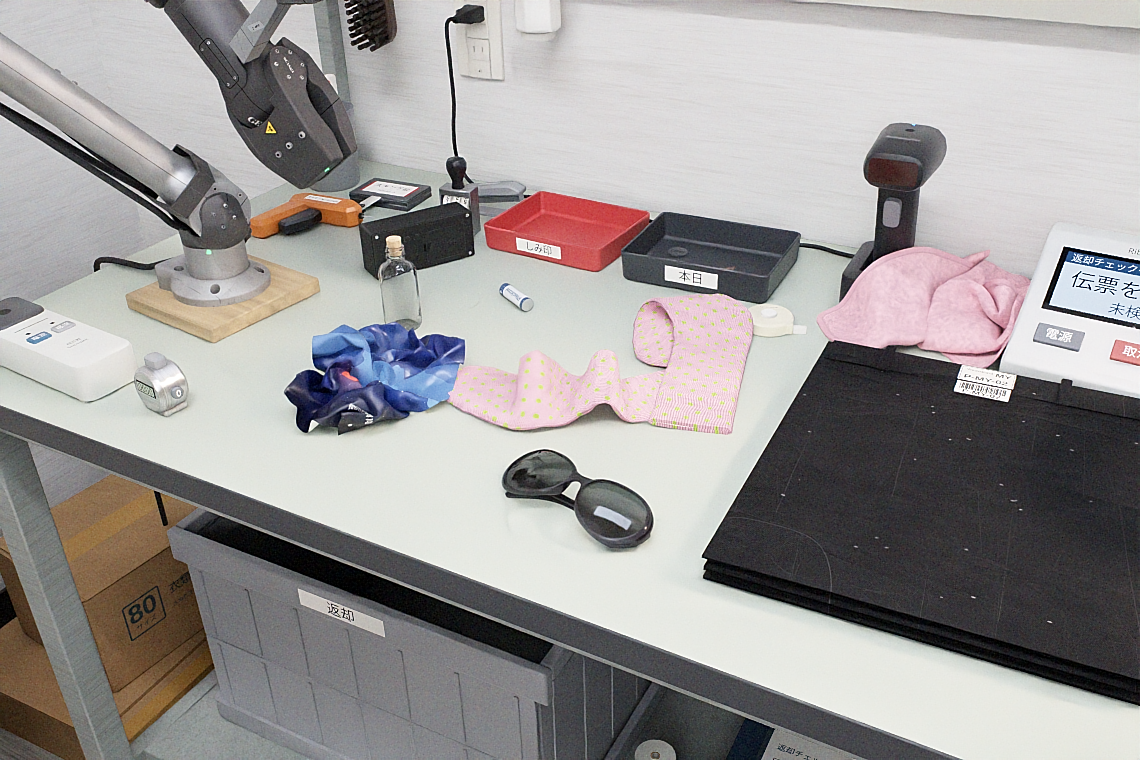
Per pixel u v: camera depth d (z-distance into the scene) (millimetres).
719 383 1016
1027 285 1163
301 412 994
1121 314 1005
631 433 974
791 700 704
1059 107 1143
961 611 729
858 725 685
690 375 1029
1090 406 939
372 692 1315
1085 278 1034
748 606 778
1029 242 1222
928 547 786
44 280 1839
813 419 937
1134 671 682
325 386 1023
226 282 1180
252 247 1357
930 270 1145
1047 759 657
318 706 1391
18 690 1701
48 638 1312
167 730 1510
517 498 895
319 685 1366
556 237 1354
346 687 1338
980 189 1222
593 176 1465
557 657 1158
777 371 1063
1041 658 706
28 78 1003
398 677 1273
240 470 939
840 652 737
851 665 726
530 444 963
